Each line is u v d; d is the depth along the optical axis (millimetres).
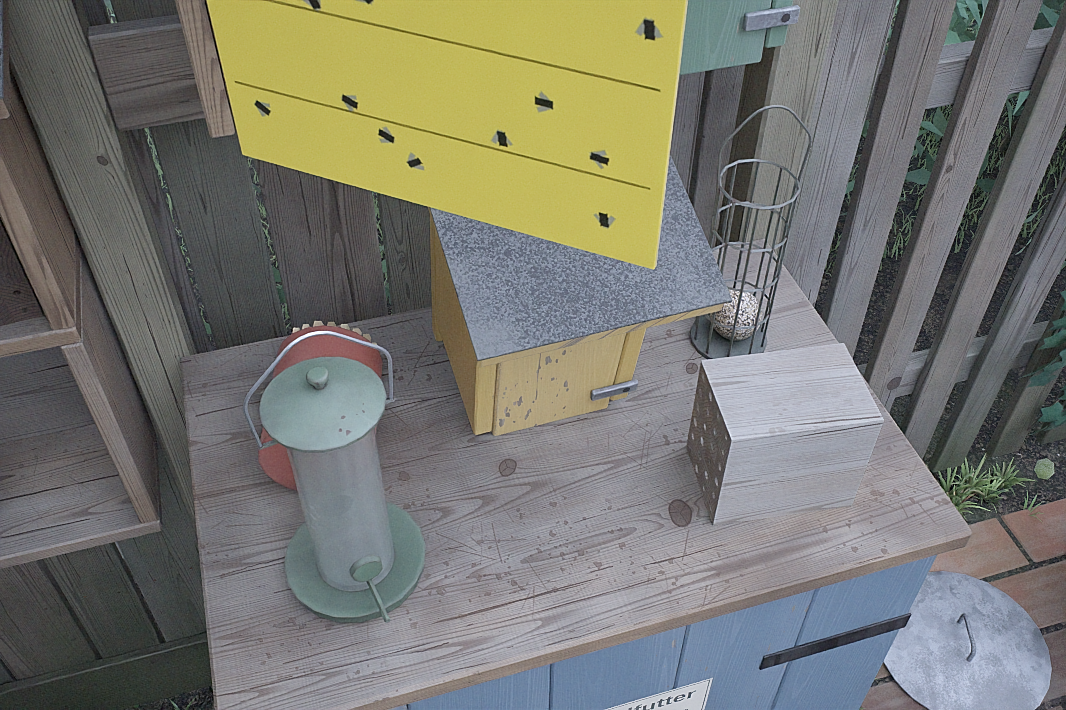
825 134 1296
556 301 774
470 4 228
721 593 888
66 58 832
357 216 1174
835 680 1096
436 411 1027
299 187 1124
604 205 251
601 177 245
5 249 836
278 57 261
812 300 1516
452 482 968
